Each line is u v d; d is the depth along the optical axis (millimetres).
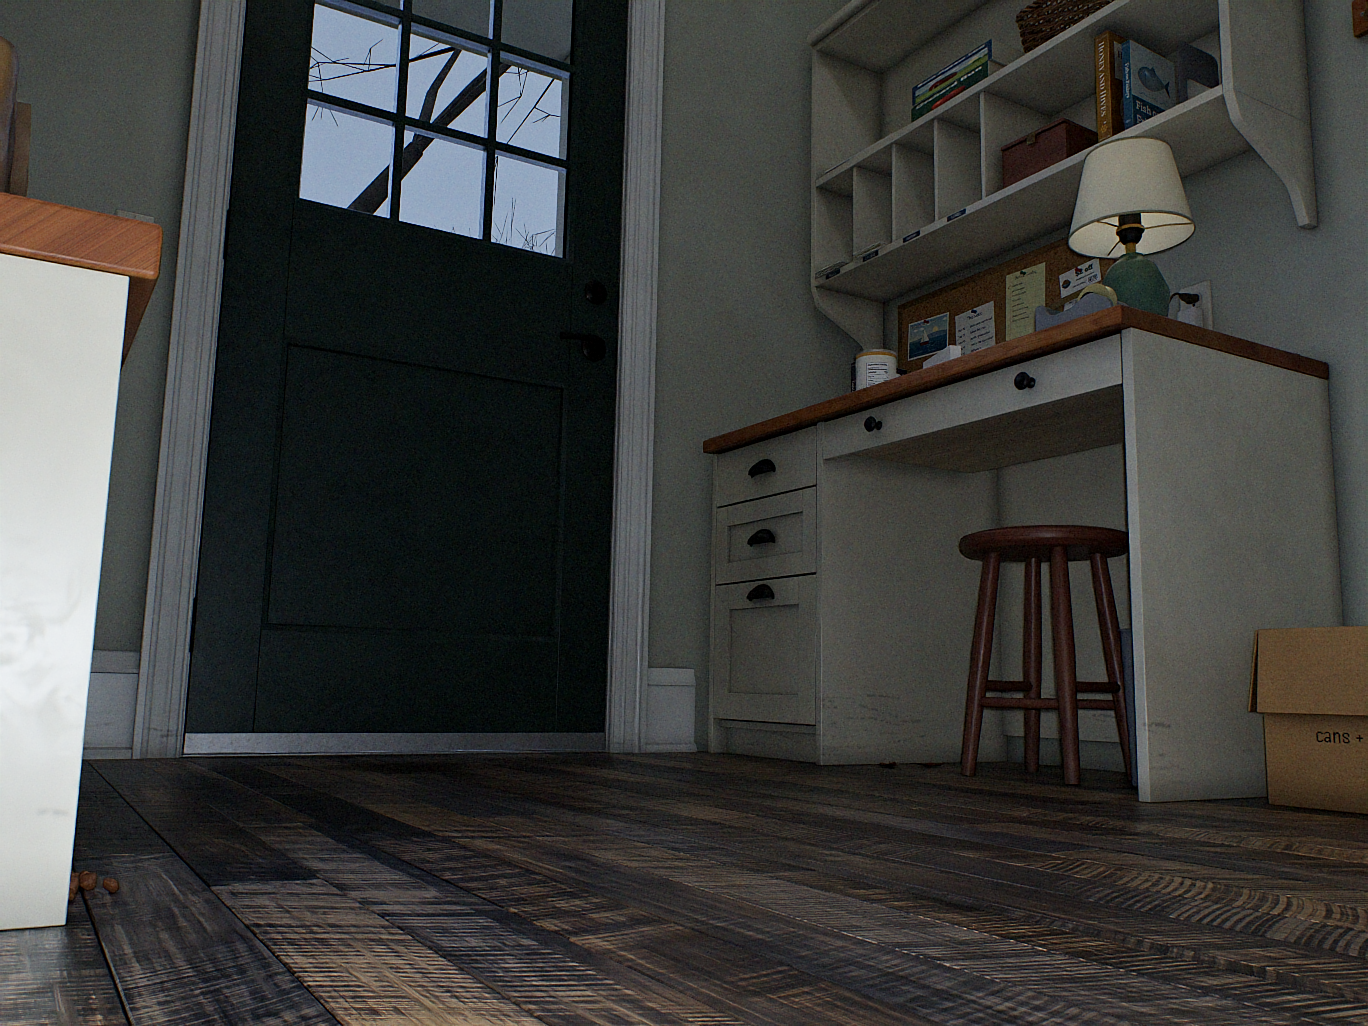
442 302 2562
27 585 713
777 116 3125
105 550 2150
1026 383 1924
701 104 2996
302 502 2363
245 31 2406
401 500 2471
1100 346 1829
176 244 2280
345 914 755
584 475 2694
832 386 3112
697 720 2769
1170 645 1738
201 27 2326
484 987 582
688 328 2891
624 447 2741
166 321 2253
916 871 988
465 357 2575
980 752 2573
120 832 1122
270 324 2360
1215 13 2256
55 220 742
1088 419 2094
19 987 563
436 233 2574
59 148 2190
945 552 2590
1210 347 1879
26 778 700
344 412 2430
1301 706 1639
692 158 2960
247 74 2397
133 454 2194
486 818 1303
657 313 2848
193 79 2317
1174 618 1751
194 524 2225
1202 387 1857
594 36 2854
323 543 2375
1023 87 2546
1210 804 1670
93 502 737
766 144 3093
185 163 2294
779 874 957
